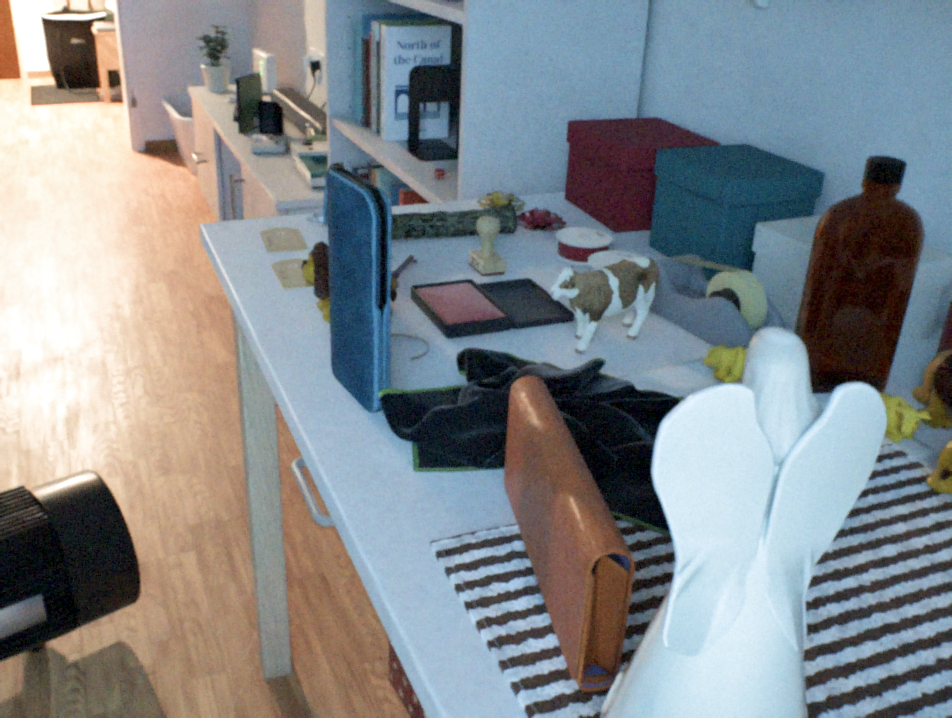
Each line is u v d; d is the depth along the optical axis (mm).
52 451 2093
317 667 1534
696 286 1009
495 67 1374
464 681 523
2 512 1435
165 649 1556
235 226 1224
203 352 2572
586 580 476
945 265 929
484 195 1454
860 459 349
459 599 585
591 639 507
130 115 4469
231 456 2102
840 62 1108
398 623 564
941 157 995
